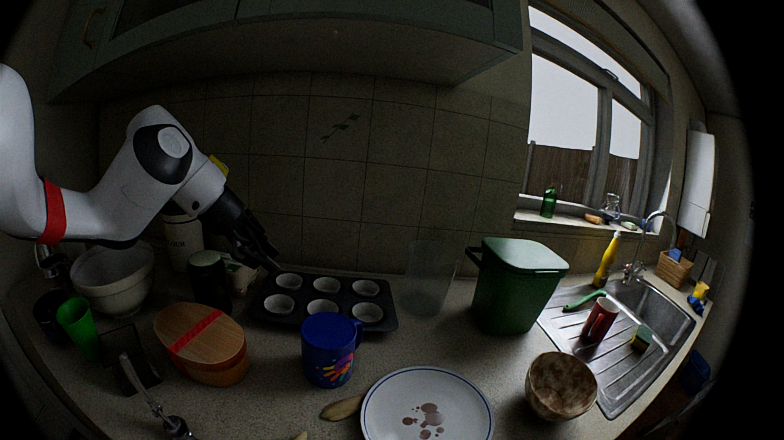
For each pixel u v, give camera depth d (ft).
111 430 0.308
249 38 1.002
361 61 1.425
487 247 1.523
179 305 1.099
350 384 1.064
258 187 1.985
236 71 1.631
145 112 0.754
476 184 1.964
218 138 1.863
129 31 0.703
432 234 2.090
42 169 0.927
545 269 1.208
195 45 0.960
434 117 1.819
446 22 0.777
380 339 1.420
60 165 1.229
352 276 2.147
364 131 1.859
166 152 0.689
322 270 2.179
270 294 1.603
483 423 0.757
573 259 2.186
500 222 2.058
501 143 1.861
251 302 1.601
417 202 2.013
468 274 2.206
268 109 1.806
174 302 1.373
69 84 0.723
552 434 0.588
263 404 0.855
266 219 2.064
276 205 2.028
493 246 1.518
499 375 1.085
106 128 1.766
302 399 0.933
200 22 0.752
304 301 1.589
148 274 1.175
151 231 2.122
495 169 1.925
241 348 0.950
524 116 1.784
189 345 0.861
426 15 0.771
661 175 2.097
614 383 0.708
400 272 2.194
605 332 1.094
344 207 2.029
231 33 0.903
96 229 0.556
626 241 2.140
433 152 1.897
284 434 0.722
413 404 0.934
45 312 0.477
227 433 0.642
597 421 0.512
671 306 1.143
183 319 1.008
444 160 1.914
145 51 0.826
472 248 1.846
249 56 1.298
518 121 1.799
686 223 1.729
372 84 1.755
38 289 0.629
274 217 2.058
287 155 1.912
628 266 1.763
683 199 1.846
